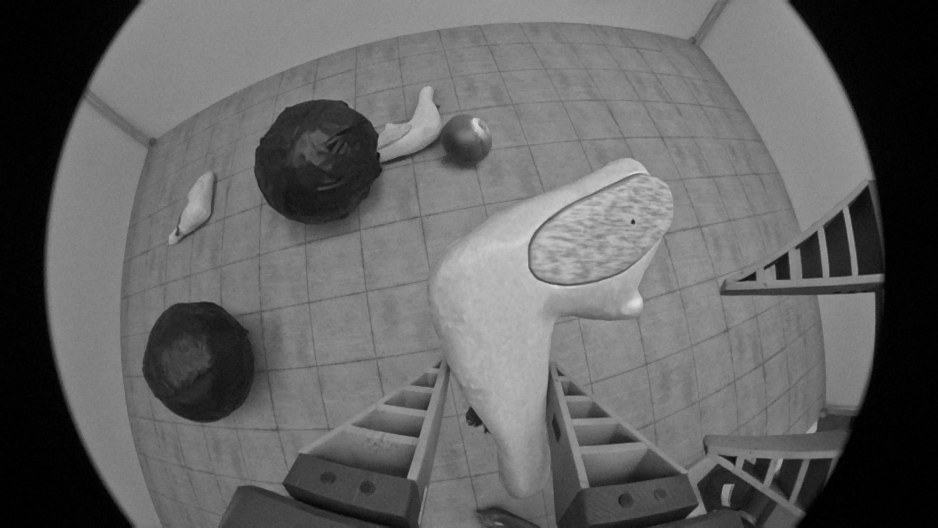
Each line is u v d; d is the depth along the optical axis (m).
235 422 0.373
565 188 0.122
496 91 0.501
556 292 0.112
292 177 0.301
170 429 0.361
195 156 0.499
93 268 0.342
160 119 0.481
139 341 0.401
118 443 0.294
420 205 0.449
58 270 0.229
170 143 0.520
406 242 0.436
